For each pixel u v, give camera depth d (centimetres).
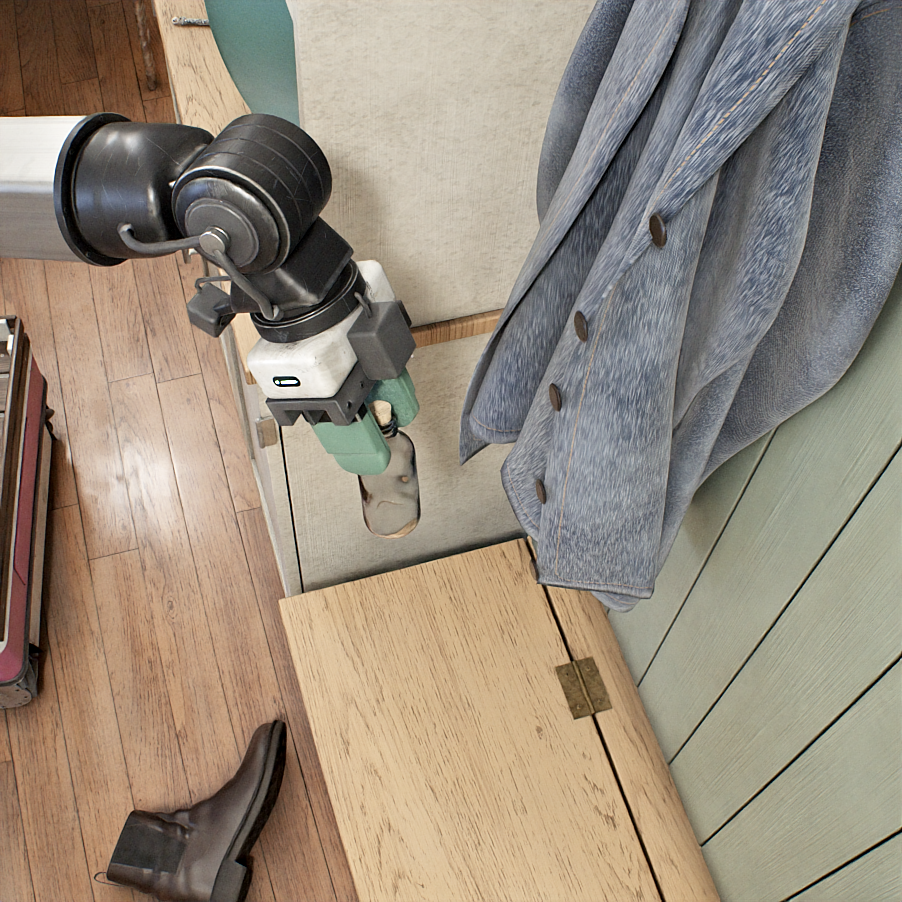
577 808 120.1
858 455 72.0
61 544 184.2
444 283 106.5
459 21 81.2
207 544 185.9
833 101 59.3
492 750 123.0
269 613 180.3
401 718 124.4
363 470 73.3
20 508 162.2
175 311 210.4
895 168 56.2
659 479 77.9
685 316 66.8
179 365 204.1
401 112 87.1
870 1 52.9
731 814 107.5
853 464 72.8
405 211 96.7
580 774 122.1
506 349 79.9
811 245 67.7
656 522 82.0
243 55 112.4
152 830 154.1
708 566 100.1
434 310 109.5
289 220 60.6
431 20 80.4
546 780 121.6
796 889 95.9
